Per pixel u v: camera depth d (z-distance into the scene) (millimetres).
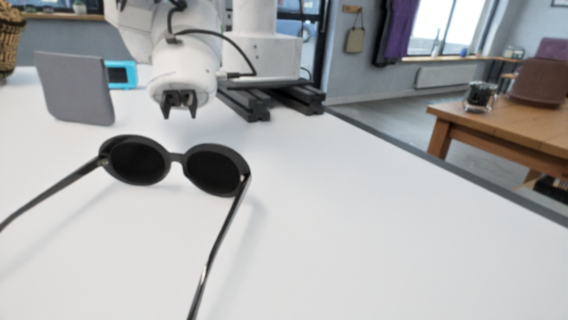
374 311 187
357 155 395
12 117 451
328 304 189
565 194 1398
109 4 337
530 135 887
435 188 328
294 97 567
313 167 358
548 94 1165
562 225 284
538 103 1192
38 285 190
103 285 193
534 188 1525
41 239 227
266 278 205
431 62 4608
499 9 5016
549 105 1185
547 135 896
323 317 181
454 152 2738
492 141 1004
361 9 3513
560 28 4698
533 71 1180
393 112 3802
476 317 187
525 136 881
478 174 2363
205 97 333
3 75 596
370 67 4044
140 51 372
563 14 4640
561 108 1211
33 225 240
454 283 210
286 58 561
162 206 272
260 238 241
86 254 216
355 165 368
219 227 250
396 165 375
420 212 286
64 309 177
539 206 312
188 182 312
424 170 366
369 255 230
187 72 314
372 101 4244
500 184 2234
